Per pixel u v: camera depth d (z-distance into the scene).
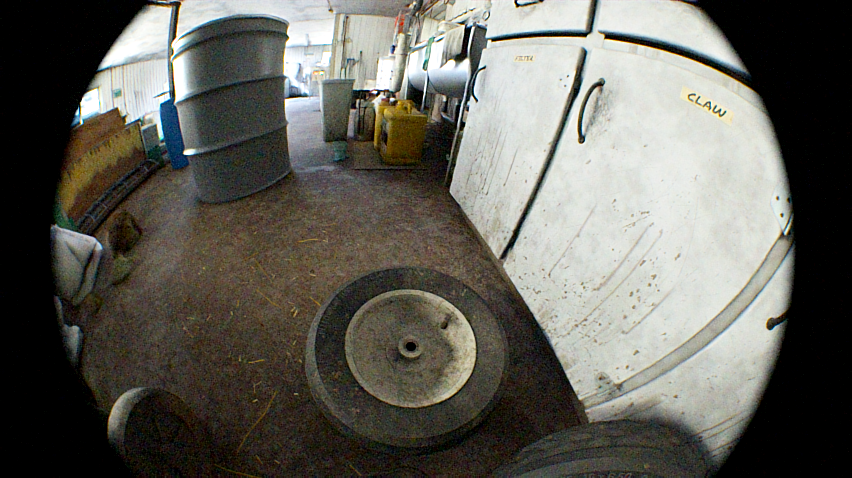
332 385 0.257
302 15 2.261
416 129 1.133
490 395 0.276
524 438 0.322
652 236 0.195
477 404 0.265
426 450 0.229
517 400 0.394
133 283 0.329
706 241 0.113
